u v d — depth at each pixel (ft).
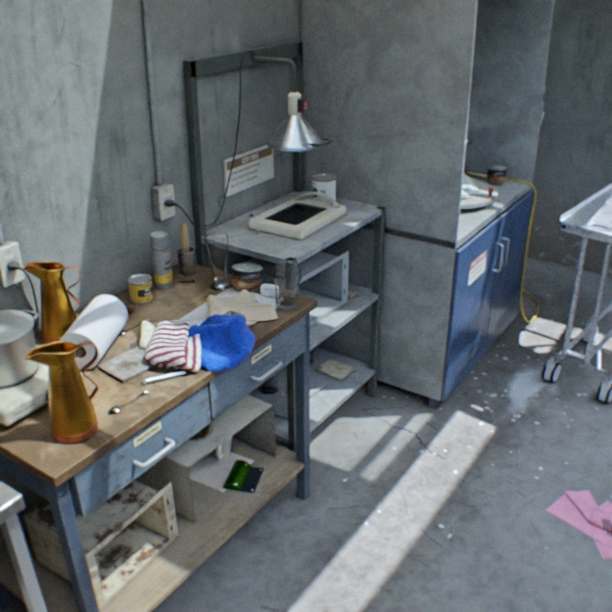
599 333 13.224
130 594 7.050
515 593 7.811
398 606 7.687
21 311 6.381
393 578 8.052
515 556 8.318
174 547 7.652
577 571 8.070
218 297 7.871
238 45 8.756
